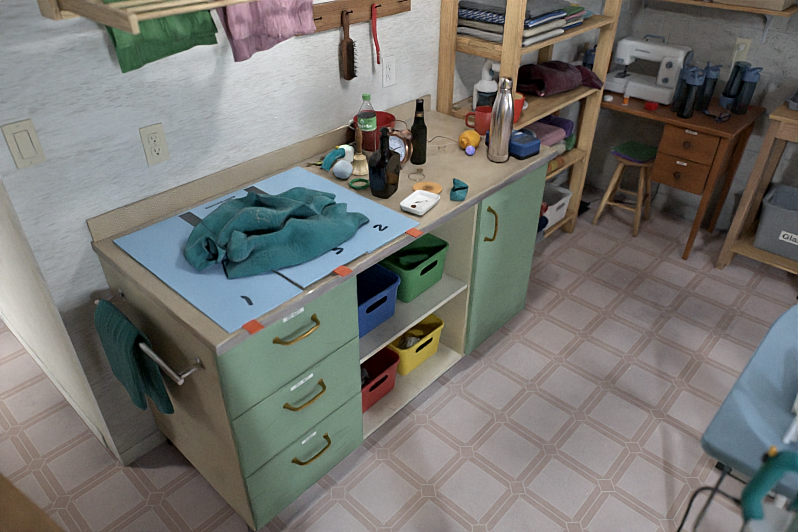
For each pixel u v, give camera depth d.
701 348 2.634
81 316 1.765
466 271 2.203
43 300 1.803
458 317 2.349
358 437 2.027
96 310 1.635
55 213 1.590
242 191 1.931
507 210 2.182
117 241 1.676
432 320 2.419
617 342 2.665
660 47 2.991
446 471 2.100
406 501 2.002
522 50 2.279
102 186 1.656
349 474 2.089
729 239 3.037
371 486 2.050
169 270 1.561
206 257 1.572
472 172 2.068
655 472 2.100
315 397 1.667
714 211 3.383
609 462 2.134
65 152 1.547
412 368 2.349
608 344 2.654
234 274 1.531
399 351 2.236
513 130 2.237
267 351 1.501
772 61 2.952
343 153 2.090
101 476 2.083
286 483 1.807
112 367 1.731
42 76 1.439
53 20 1.410
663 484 2.060
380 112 2.261
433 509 1.978
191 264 1.551
